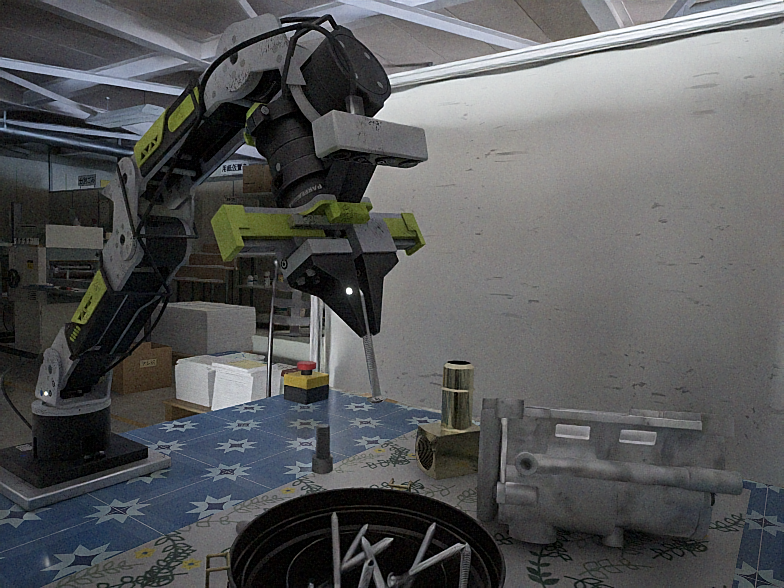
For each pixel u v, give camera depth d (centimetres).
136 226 57.9
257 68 44.0
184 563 55.2
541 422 57.4
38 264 442.5
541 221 100.6
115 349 71.7
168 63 572.6
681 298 86.7
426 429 80.3
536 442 58.1
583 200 95.0
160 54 578.3
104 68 629.3
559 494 57.6
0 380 78.3
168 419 331.7
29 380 421.7
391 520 53.3
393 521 53.3
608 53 92.1
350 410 112.1
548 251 99.6
